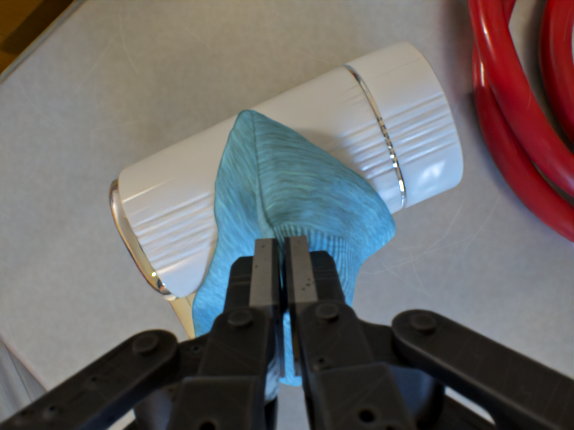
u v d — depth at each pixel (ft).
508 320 0.775
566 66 0.704
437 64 0.754
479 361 0.240
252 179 0.528
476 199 0.765
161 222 0.543
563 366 0.780
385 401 0.199
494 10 0.652
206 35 0.747
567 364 0.780
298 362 0.335
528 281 0.772
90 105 0.750
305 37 0.749
